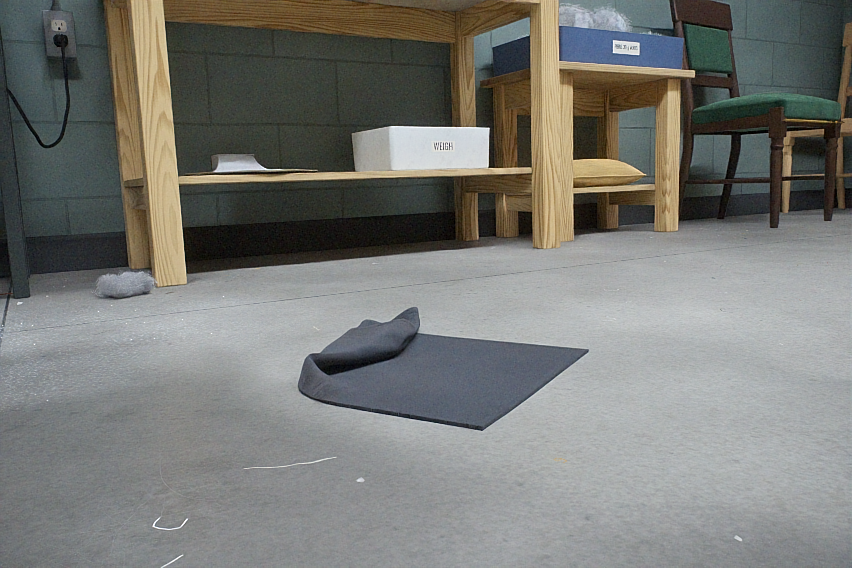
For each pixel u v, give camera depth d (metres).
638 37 2.291
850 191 3.562
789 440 0.532
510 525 0.416
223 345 0.925
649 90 2.490
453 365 0.769
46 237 1.861
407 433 0.576
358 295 1.304
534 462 0.508
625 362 0.770
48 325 1.113
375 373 0.748
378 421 0.607
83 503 0.467
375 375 0.740
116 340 0.981
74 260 1.895
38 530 0.431
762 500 0.437
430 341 0.884
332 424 0.604
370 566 0.377
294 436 0.578
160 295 1.393
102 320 1.140
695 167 3.098
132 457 0.545
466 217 2.400
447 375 0.730
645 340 0.869
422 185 2.421
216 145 2.062
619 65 2.237
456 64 2.331
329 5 2.093
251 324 1.062
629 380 0.702
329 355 0.739
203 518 0.439
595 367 0.755
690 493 0.450
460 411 0.614
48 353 0.915
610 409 0.617
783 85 3.341
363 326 0.935
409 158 1.912
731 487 0.456
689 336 0.882
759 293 1.174
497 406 0.624
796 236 2.150
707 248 1.900
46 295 1.450
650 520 0.416
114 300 1.349
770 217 2.494
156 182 1.485
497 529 0.412
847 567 0.360
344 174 1.756
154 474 0.510
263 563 0.384
